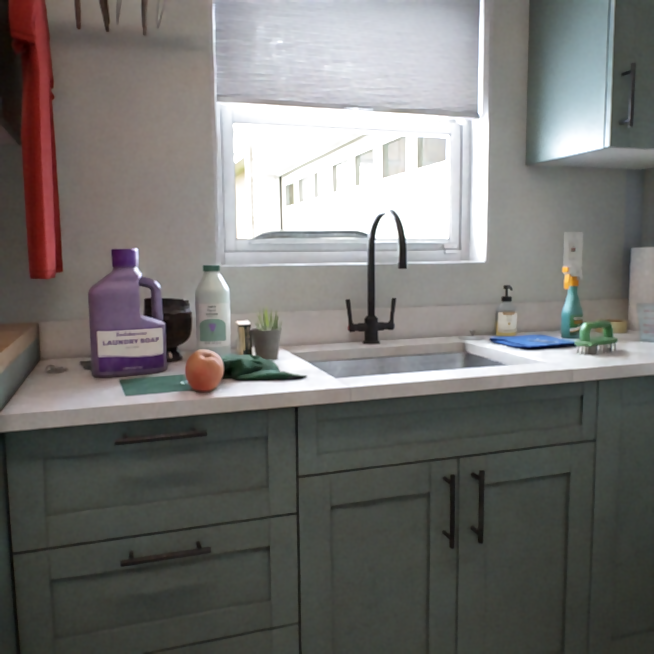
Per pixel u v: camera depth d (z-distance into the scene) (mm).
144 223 1742
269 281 1869
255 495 1294
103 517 1204
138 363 1432
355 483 1363
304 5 1858
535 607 1561
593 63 1782
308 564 1347
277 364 1562
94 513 1198
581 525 1569
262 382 1345
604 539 1597
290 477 1314
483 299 2103
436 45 2004
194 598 1284
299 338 1900
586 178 2182
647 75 1767
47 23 1530
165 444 1226
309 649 1369
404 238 1665
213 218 1799
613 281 2264
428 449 1411
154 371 1454
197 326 1605
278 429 1295
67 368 1501
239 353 1676
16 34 1157
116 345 1408
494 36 2016
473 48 2042
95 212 1699
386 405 1367
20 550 1163
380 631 1429
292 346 1863
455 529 1455
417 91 1994
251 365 1399
